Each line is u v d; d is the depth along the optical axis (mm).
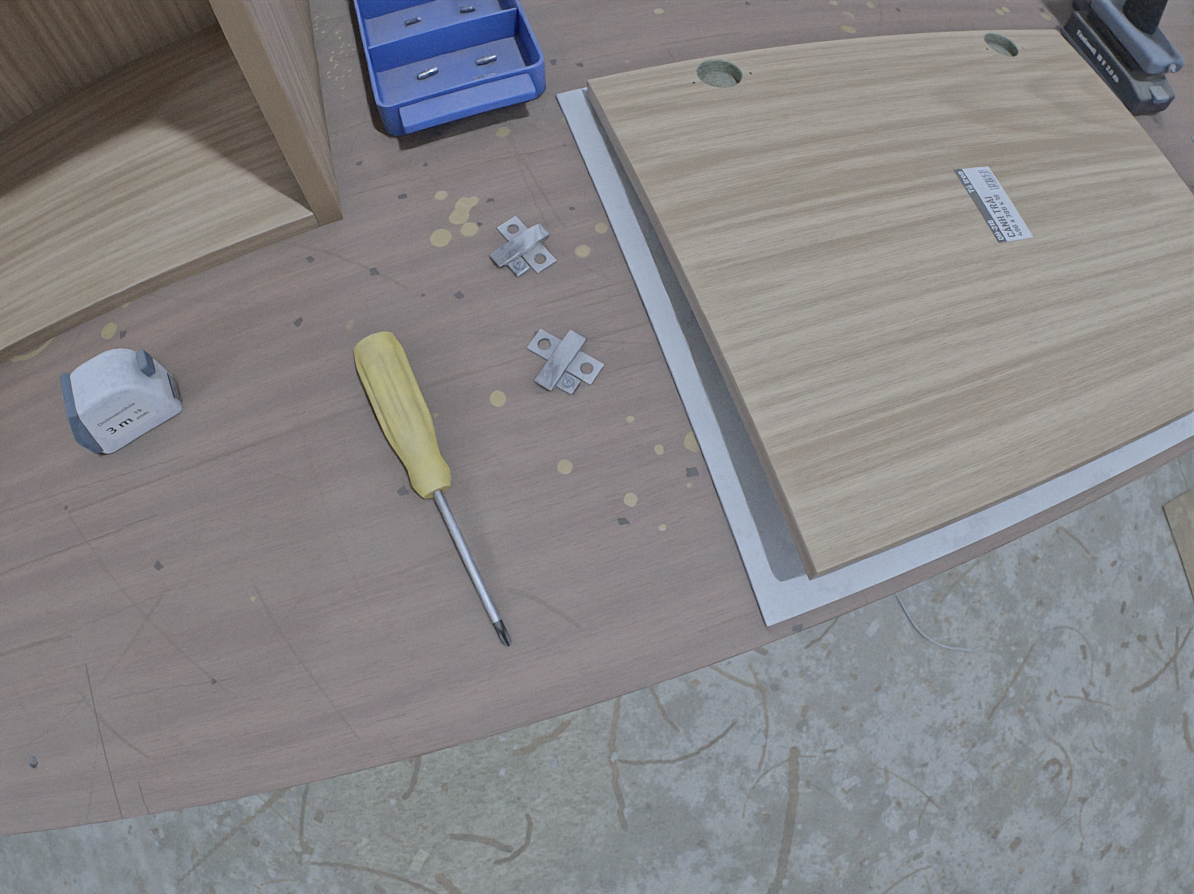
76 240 507
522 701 431
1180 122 589
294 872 1094
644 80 538
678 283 506
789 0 604
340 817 1127
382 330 499
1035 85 548
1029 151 514
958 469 415
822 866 1108
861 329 451
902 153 508
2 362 494
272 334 499
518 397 485
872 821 1129
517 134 548
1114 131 530
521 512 464
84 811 398
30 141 545
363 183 536
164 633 437
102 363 420
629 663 438
